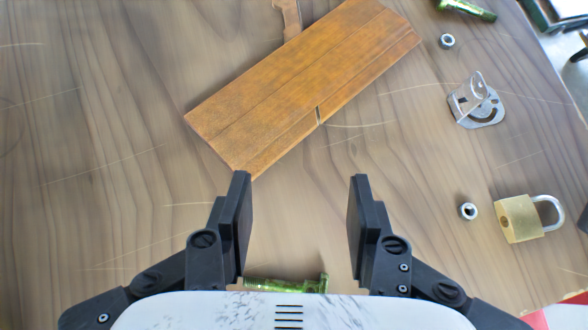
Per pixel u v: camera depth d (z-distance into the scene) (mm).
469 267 331
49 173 321
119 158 332
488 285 328
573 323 1172
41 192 315
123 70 361
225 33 387
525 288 330
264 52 384
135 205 320
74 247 304
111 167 328
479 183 359
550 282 334
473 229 343
